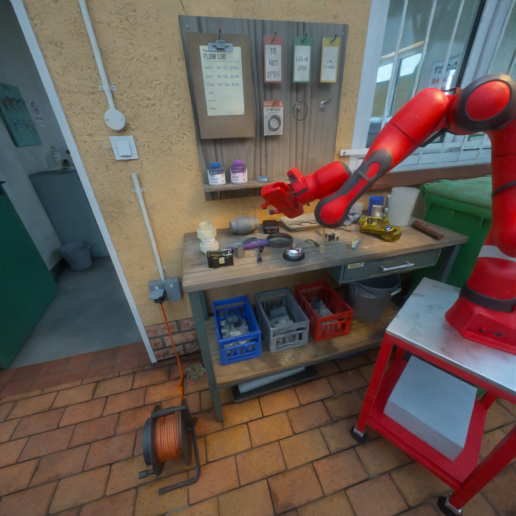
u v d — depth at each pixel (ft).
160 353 4.975
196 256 3.143
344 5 3.055
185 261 3.032
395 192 4.596
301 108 3.431
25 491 3.272
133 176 3.284
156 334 4.721
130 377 4.753
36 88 9.031
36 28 2.488
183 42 2.783
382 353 2.684
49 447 3.728
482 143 4.462
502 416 3.864
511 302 2.169
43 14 2.457
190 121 3.213
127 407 4.231
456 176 4.569
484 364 2.118
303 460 3.456
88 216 8.801
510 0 3.530
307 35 3.052
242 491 3.183
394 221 3.990
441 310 2.747
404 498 3.068
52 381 4.743
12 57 7.976
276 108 3.254
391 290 3.982
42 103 9.260
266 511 3.009
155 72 2.889
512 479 3.185
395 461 3.403
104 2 2.525
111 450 3.658
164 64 2.877
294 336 4.013
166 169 3.407
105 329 5.967
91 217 8.842
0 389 4.635
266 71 3.024
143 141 3.182
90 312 6.571
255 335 3.655
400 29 3.248
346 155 3.997
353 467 3.362
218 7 2.766
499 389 1.985
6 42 7.805
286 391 4.374
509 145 1.785
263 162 3.646
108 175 3.261
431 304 2.845
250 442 3.686
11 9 8.330
